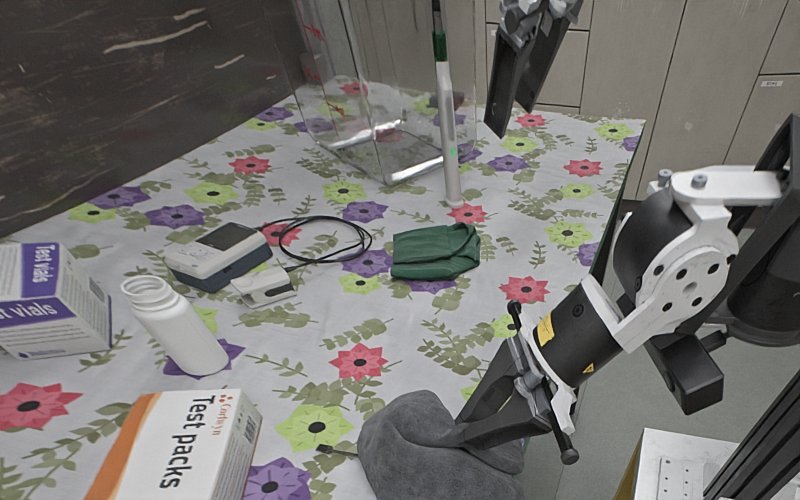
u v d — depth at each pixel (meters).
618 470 1.406
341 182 0.787
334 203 0.745
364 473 0.422
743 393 1.612
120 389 0.484
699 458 0.819
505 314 0.582
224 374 0.502
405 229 0.706
